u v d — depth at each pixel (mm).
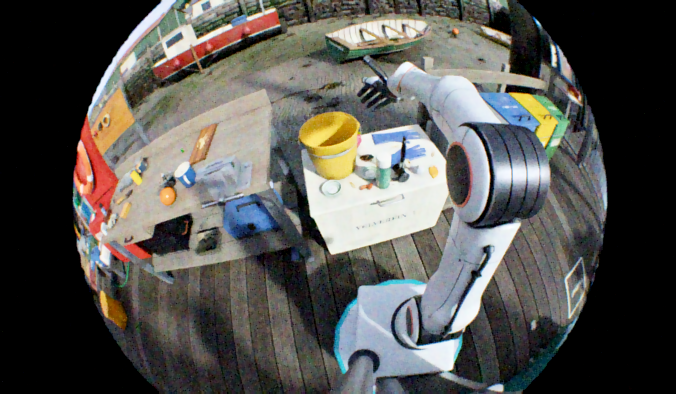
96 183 884
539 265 1084
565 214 1227
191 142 1004
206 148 899
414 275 1276
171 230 1147
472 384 238
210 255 1249
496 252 192
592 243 881
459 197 184
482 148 147
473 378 778
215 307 1283
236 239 1303
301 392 910
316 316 1208
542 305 895
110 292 1306
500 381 672
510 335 874
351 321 943
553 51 657
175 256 1271
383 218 1195
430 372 438
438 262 1295
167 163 941
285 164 1363
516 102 1086
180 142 1041
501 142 141
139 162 907
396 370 463
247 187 718
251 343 1122
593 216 1033
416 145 1174
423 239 1406
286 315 1228
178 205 732
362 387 171
